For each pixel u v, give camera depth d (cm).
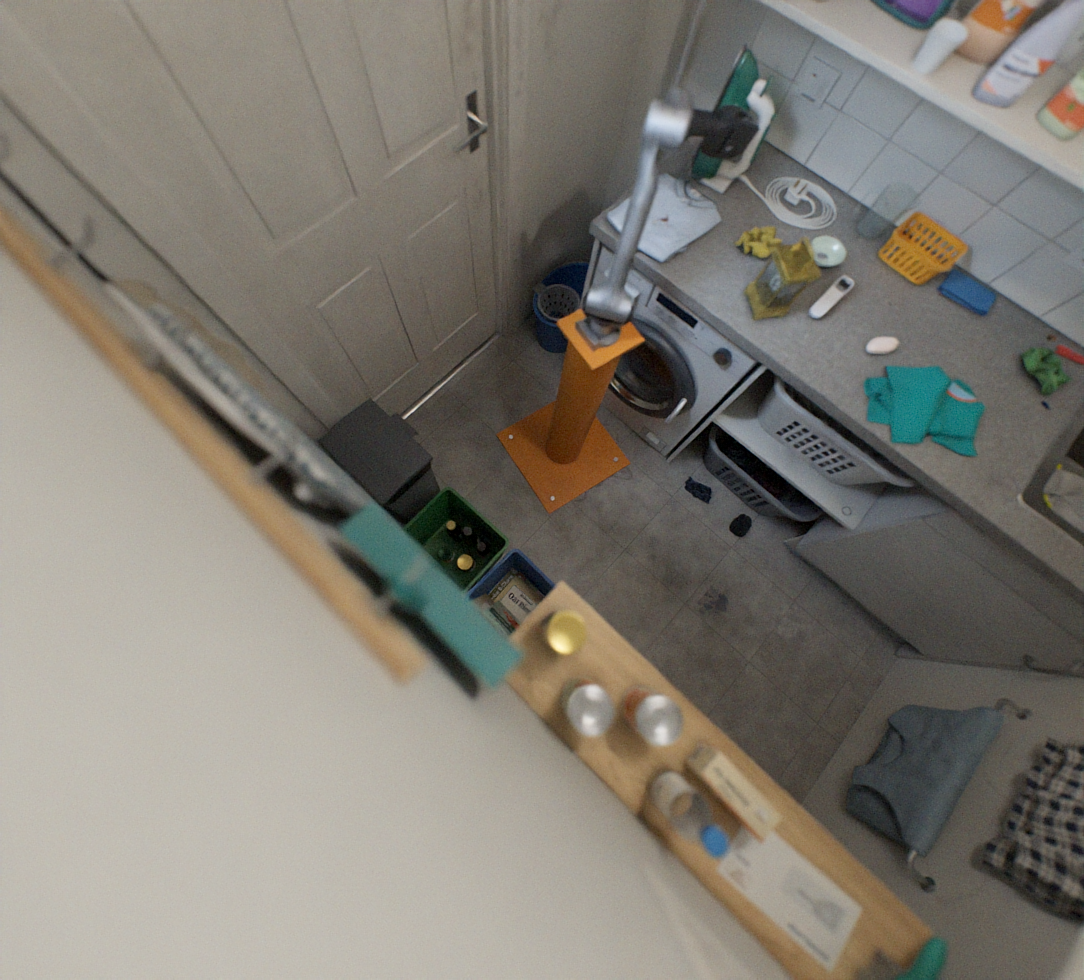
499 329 216.9
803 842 77.0
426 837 19.5
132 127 73.7
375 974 12.1
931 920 111.2
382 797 19.2
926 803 122.7
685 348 143.6
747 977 46.0
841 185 131.8
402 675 32.9
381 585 60.6
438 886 17.4
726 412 161.4
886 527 136.2
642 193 89.1
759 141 119.1
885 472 129.7
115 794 10.4
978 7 85.4
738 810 71.5
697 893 64.7
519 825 29.6
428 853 18.6
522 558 163.8
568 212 182.3
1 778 8.9
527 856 26.6
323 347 140.7
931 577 137.7
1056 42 77.3
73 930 7.9
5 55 55.4
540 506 197.3
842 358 116.7
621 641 85.4
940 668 163.5
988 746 125.1
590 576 189.4
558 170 157.8
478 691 55.2
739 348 127.5
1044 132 85.4
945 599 140.2
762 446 158.1
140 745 11.9
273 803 14.0
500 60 110.9
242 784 13.7
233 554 27.7
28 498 16.4
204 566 23.3
